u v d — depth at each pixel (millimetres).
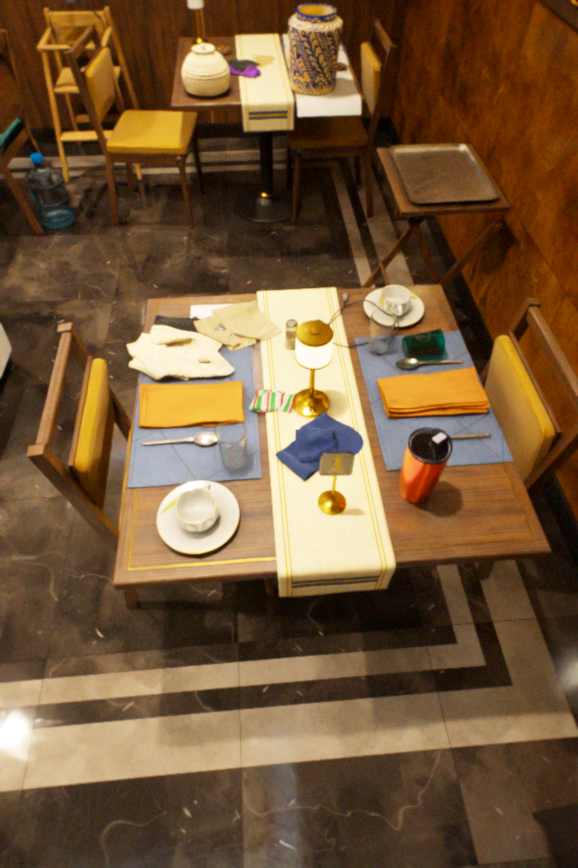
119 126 2982
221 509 1171
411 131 3476
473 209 1984
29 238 3148
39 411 2337
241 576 1096
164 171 3642
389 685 1660
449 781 1508
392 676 1676
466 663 1700
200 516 1152
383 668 1690
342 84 2643
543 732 1583
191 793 1490
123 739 1570
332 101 2531
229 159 3748
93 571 1886
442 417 1342
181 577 1086
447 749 1556
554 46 1868
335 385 1410
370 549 1121
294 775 1516
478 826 1447
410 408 1335
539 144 1995
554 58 1872
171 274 2940
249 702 1630
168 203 3391
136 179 3575
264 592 1840
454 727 1590
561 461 1312
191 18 3383
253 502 1193
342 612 1798
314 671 1684
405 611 1800
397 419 1338
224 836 1433
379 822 1451
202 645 1732
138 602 1818
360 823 1450
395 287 1577
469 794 1490
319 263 3004
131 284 2885
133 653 1717
